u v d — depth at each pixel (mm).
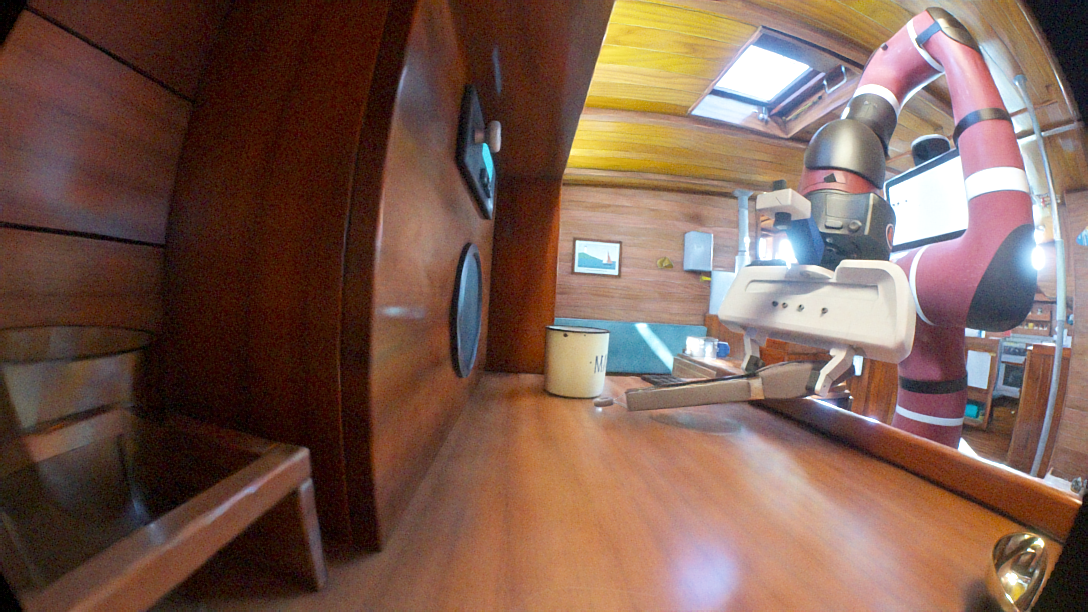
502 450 248
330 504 122
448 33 166
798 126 1316
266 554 92
